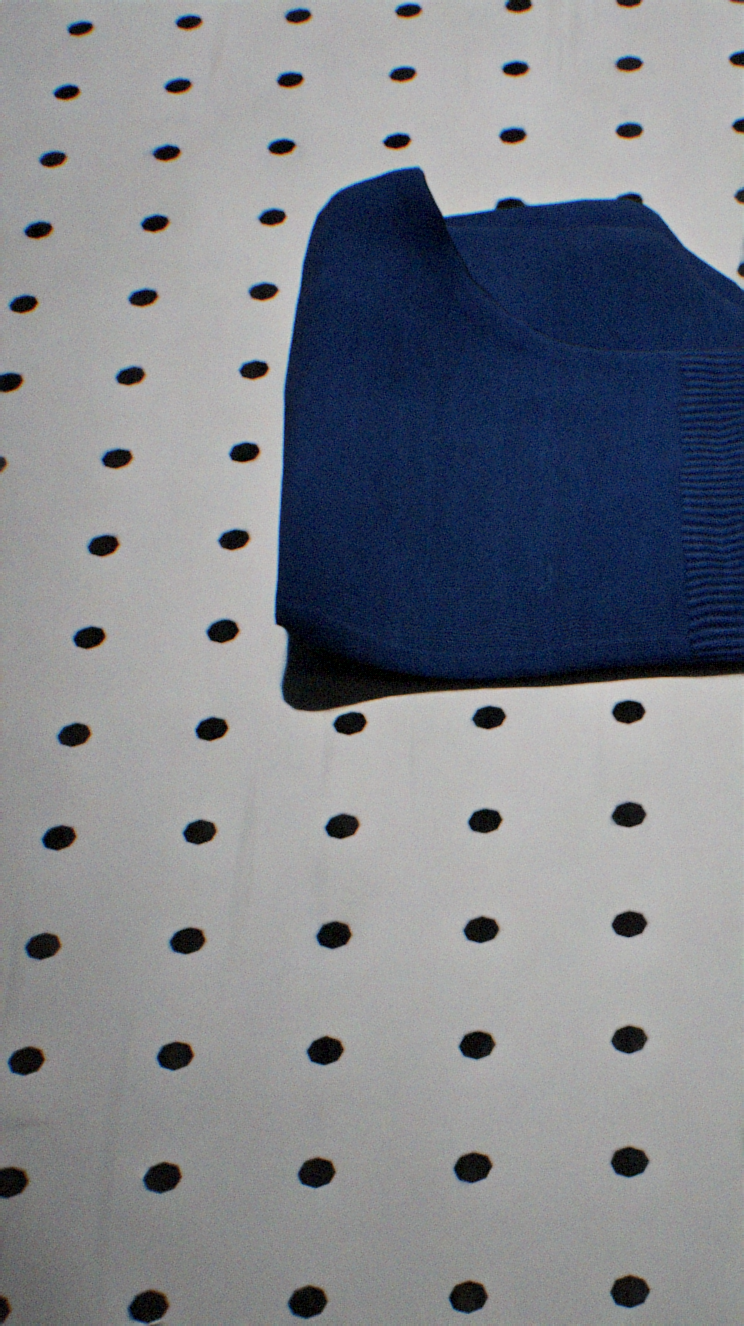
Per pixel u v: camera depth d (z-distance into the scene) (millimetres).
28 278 685
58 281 684
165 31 742
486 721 601
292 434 621
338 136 713
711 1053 545
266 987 557
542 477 625
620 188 697
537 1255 520
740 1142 533
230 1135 537
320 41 737
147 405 656
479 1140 535
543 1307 513
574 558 612
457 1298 519
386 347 635
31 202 702
